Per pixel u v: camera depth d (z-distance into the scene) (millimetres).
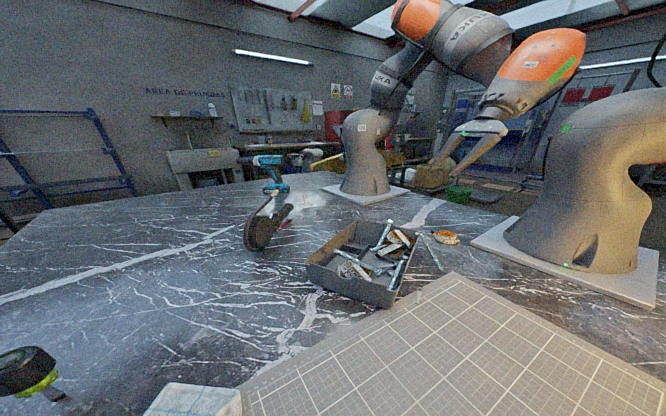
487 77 579
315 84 3906
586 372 292
